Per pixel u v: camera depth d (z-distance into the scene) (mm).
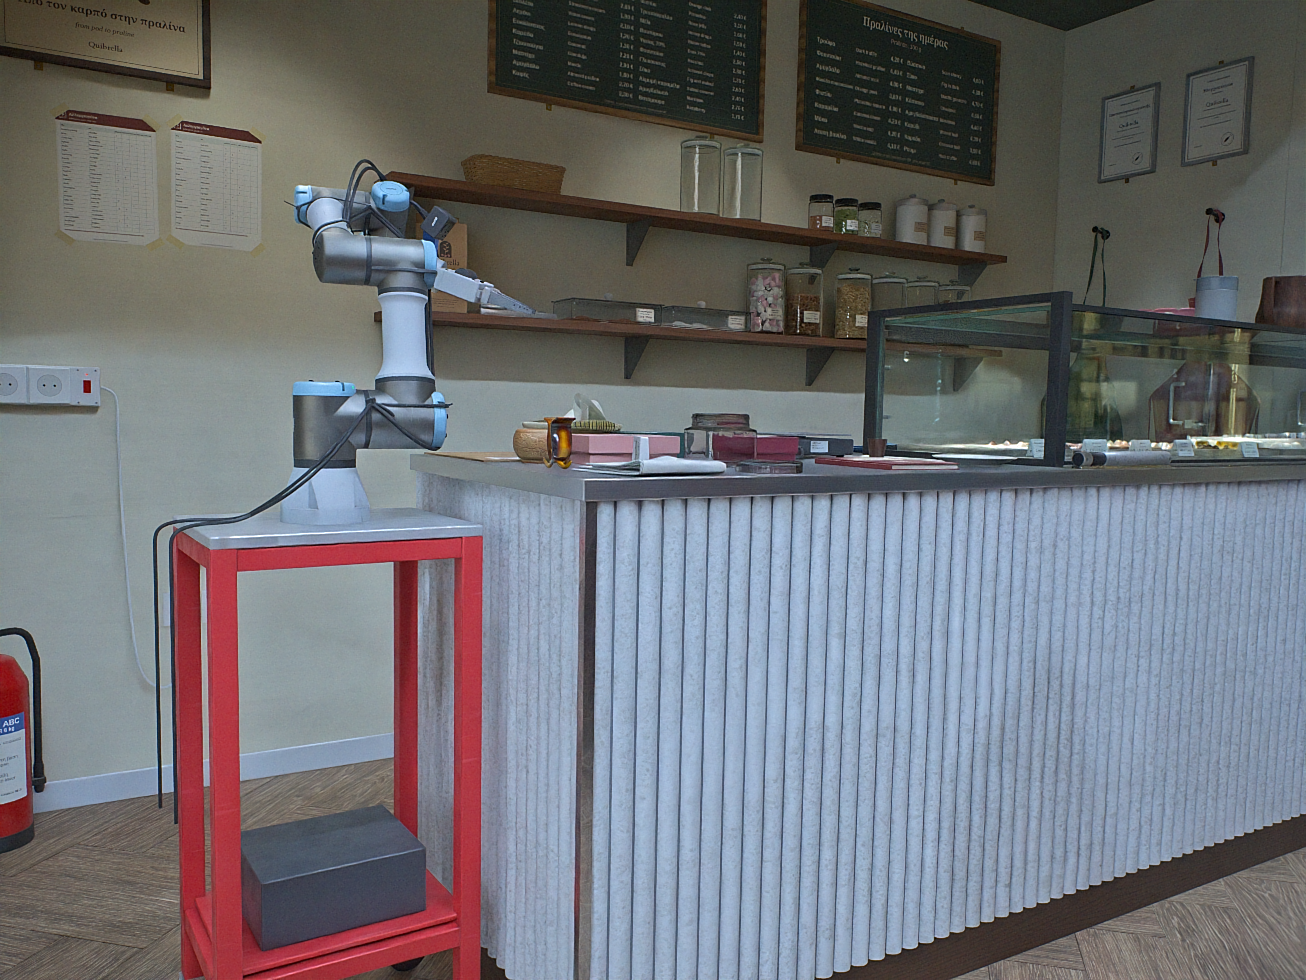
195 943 1534
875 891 1696
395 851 1568
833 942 1657
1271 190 3478
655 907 1480
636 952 1463
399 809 1793
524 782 1567
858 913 1679
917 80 3741
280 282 2688
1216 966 1899
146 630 2593
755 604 1518
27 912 2011
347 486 1526
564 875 1450
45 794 2498
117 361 2511
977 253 3757
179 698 1584
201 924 1568
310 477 1425
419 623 1960
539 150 3027
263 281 2667
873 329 2314
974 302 2066
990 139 3955
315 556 1410
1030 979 1843
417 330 1586
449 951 1898
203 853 1621
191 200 2564
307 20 2670
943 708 1738
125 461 2538
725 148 3357
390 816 1701
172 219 2546
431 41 2838
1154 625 2033
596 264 3152
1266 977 1865
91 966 1824
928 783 1741
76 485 2488
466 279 1768
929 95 3777
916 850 1731
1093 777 1962
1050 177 4162
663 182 3249
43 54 2365
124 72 2451
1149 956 1930
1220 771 2198
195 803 1608
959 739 1776
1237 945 1977
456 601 1549
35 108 2383
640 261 3230
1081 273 4110
